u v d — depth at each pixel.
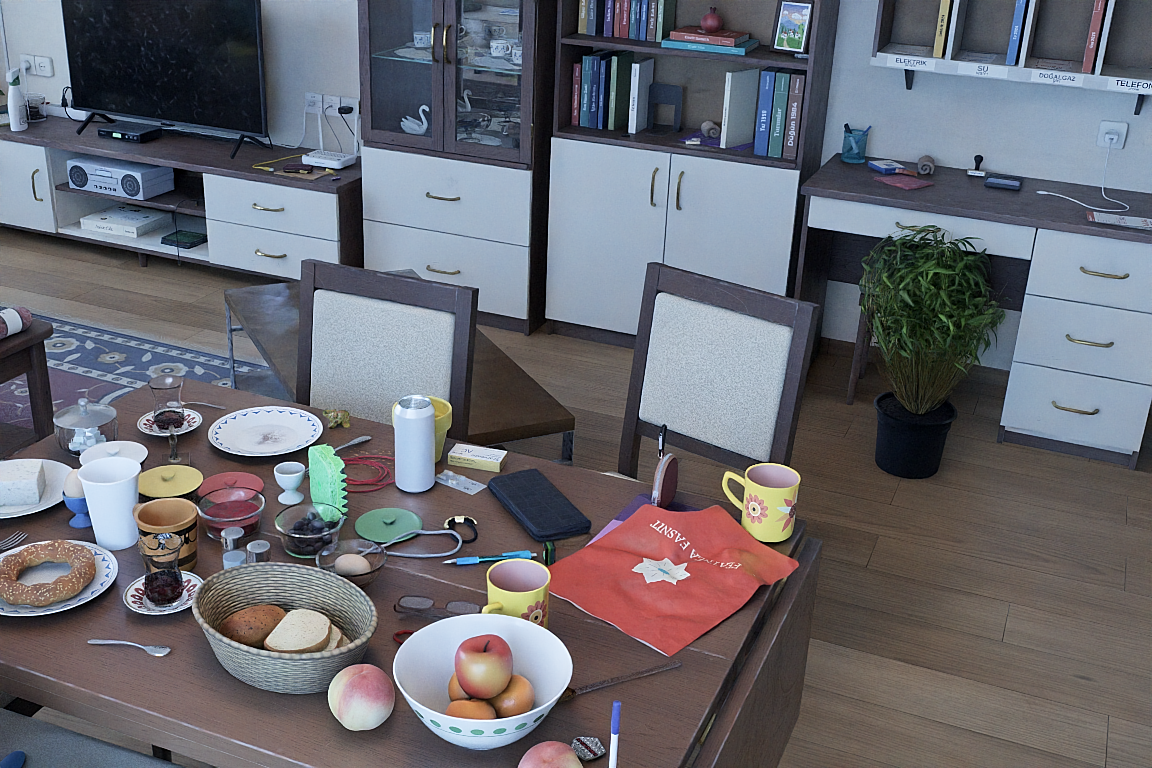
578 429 4.170
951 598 3.343
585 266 4.723
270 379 4.028
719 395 2.700
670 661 1.768
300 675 1.642
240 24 5.010
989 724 2.878
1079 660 3.114
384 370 2.662
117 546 1.968
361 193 5.020
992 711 2.921
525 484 2.167
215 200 5.082
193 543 1.913
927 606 3.304
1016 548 3.589
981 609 3.301
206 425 2.374
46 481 2.146
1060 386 4.038
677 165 4.445
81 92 5.434
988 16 4.210
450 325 2.585
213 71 5.137
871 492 3.856
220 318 4.932
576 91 4.619
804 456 4.057
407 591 1.900
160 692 1.664
